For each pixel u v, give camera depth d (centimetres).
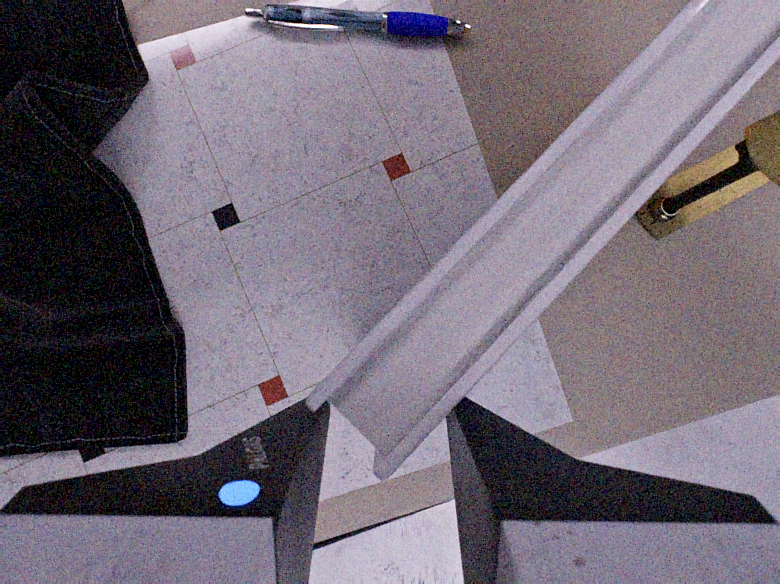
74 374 30.0
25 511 7.0
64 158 28.5
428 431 9.2
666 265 31.5
